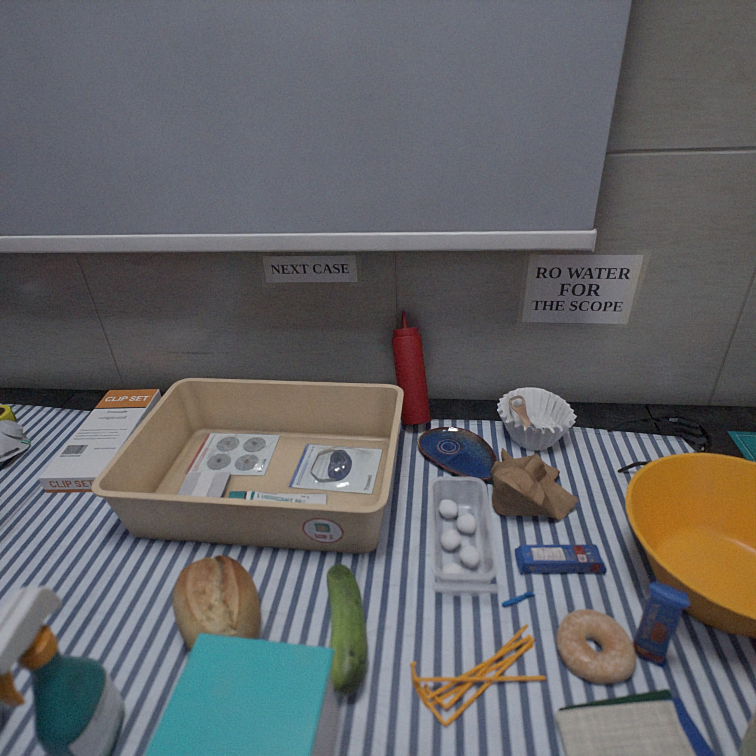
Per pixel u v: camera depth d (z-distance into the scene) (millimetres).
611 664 594
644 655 616
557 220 819
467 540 779
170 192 859
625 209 857
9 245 932
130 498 729
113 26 741
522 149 771
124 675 632
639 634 607
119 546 796
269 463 934
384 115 766
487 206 819
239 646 539
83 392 1163
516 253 914
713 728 559
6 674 438
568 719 553
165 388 1153
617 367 1011
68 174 860
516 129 757
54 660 491
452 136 771
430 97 747
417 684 600
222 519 747
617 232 878
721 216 848
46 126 823
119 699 583
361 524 716
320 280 978
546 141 762
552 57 707
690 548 746
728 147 795
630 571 723
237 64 750
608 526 789
